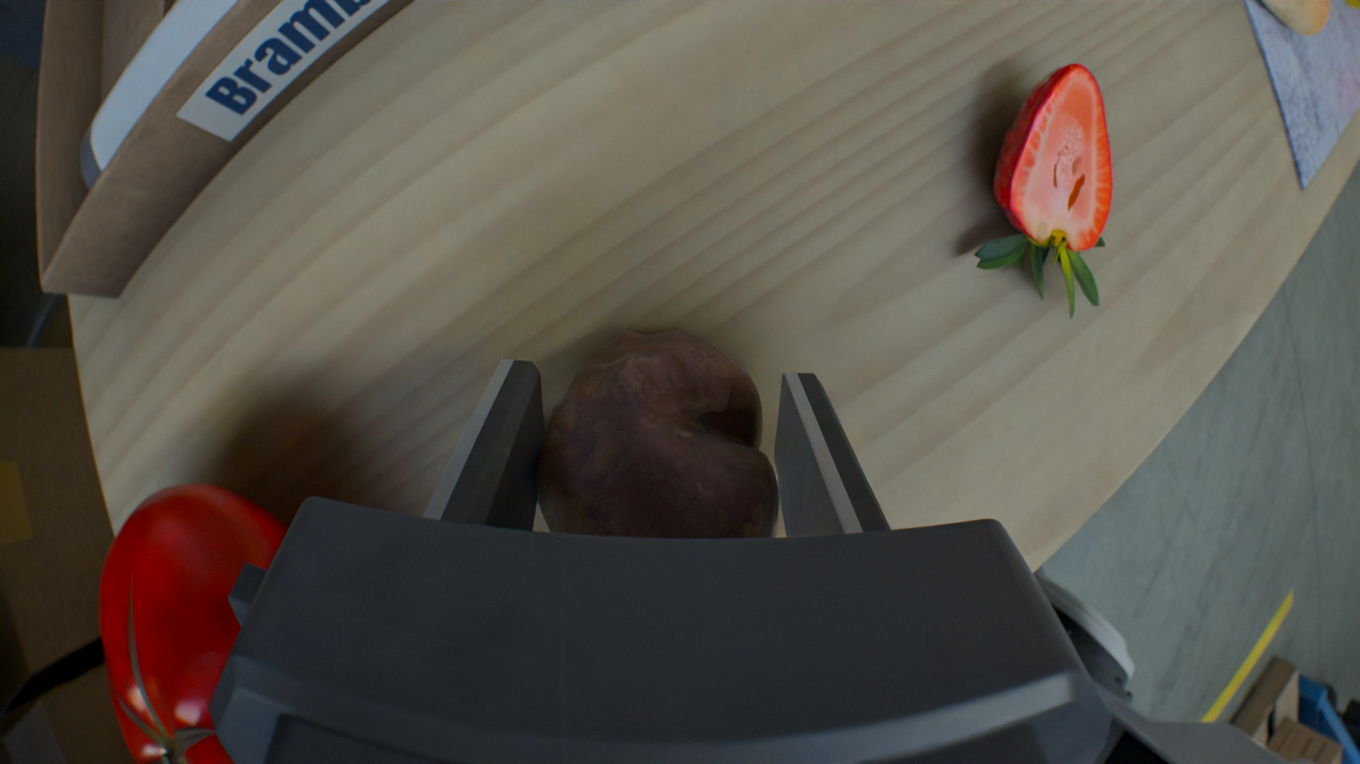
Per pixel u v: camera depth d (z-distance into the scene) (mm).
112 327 107
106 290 99
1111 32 183
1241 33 201
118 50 107
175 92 86
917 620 56
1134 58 184
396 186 137
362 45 136
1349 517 1420
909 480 159
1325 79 214
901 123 164
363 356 133
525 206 144
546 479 108
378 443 132
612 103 150
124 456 105
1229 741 236
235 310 123
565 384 143
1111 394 173
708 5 156
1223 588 1249
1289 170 202
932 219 164
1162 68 187
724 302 152
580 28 149
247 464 121
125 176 84
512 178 144
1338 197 1465
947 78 168
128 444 106
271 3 97
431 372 137
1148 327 178
